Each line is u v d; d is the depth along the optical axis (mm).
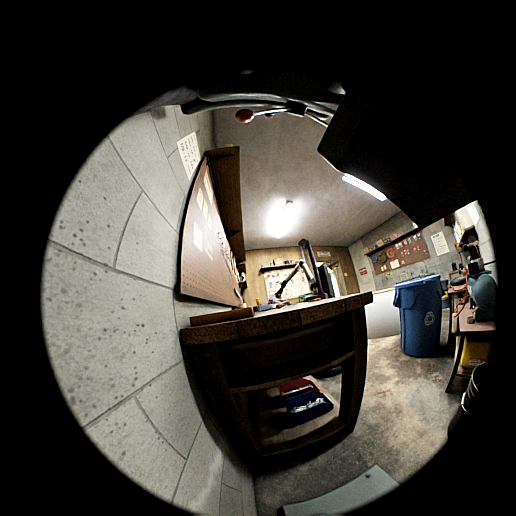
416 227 1195
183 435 107
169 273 271
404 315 823
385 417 287
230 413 285
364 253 3370
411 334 692
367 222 2495
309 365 377
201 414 220
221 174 649
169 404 135
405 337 793
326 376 1111
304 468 181
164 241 240
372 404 470
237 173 683
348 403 365
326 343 464
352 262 4311
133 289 135
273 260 3615
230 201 1008
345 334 426
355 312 389
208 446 144
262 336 876
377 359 995
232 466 137
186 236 354
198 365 295
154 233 190
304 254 3977
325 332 468
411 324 703
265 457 268
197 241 466
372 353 1170
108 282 74
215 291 711
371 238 3063
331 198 1767
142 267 161
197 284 444
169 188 202
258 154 853
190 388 238
